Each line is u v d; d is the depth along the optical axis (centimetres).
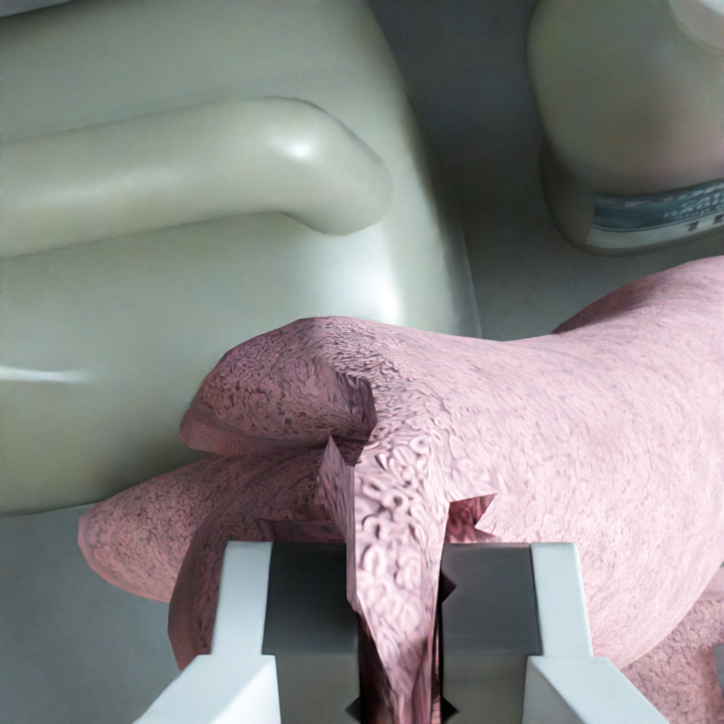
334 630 13.8
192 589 19.9
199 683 13.3
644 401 23.5
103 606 57.1
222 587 14.3
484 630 13.8
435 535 14.1
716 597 53.1
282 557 14.6
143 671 56.8
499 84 55.6
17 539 57.8
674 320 32.5
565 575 14.3
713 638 53.1
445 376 16.9
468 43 55.9
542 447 17.3
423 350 18.3
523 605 14.0
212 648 13.6
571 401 19.9
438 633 15.5
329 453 15.7
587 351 25.5
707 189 42.0
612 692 13.1
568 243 54.9
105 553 32.6
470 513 15.3
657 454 22.6
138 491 31.6
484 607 14.0
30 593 57.6
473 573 14.4
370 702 14.7
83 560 57.3
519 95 55.5
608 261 54.7
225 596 14.2
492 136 55.6
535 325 55.0
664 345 29.0
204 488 27.1
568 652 13.5
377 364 16.6
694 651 53.2
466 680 13.8
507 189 55.4
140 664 56.8
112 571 33.2
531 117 55.4
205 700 13.1
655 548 22.7
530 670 13.5
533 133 55.3
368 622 13.6
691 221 48.2
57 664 57.3
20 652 57.6
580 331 29.4
